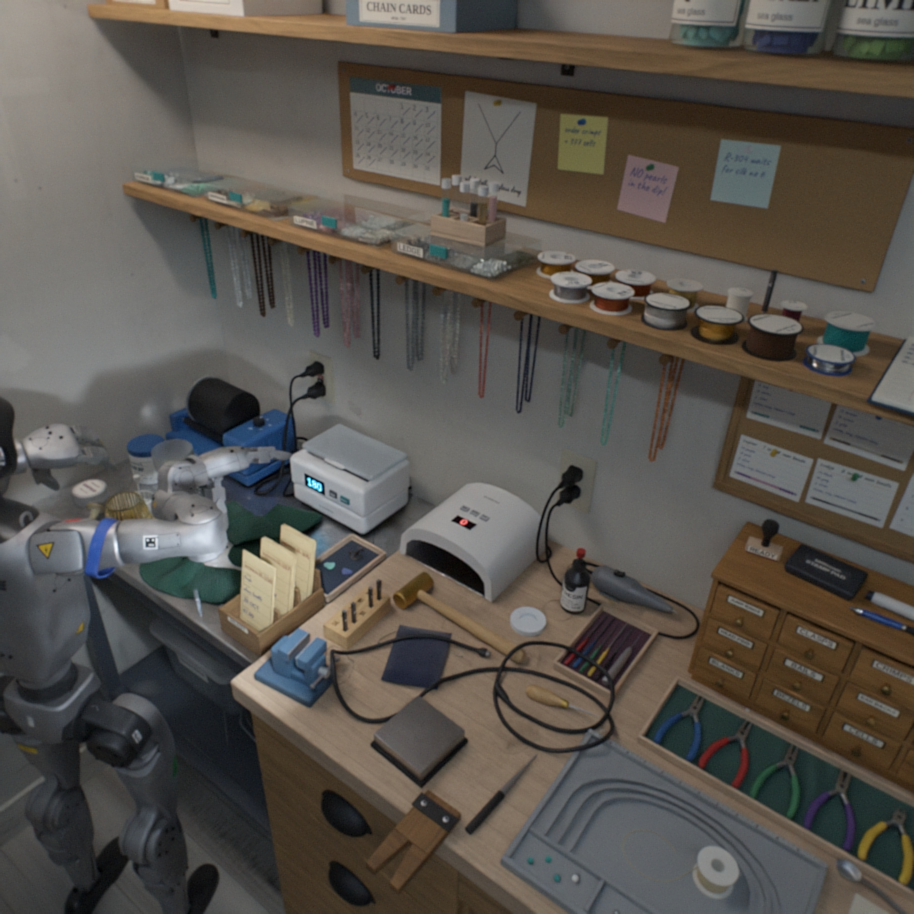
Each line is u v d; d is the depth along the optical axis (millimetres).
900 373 861
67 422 1636
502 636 1268
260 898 1777
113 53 1453
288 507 1604
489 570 1311
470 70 1182
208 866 1817
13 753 1816
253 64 1455
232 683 1176
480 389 1443
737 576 1073
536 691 1149
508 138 1178
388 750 1058
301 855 1349
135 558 1121
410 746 1053
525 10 1091
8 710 1319
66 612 1203
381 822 1093
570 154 1127
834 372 873
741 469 1168
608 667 1210
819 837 967
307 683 1145
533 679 1193
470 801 1016
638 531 1353
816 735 1089
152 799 1465
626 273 1077
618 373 1162
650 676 1203
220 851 1869
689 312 1025
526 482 1470
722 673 1145
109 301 1619
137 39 1480
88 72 1428
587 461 1350
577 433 1346
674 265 1111
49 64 1370
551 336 1295
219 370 1924
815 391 864
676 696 1165
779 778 1049
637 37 997
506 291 1075
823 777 1052
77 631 1243
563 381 1237
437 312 1429
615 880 927
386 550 1526
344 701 1116
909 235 918
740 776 1039
